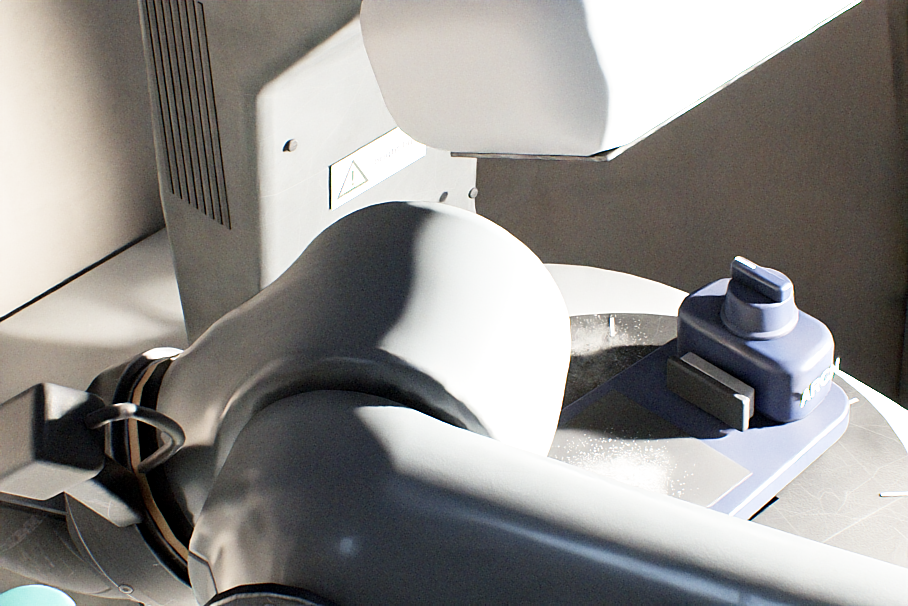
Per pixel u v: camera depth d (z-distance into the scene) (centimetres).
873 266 177.6
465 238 55.8
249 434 52.0
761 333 92.2
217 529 50.6
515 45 65.5
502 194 140.9
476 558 48.4
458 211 56.7
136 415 50.3
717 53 67.7
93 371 112.1
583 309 105.1
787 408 92.3
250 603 48.2
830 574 49.4
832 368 92.9
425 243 55.2
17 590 80.2
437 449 50.0
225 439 54.1
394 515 48.7
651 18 65.8
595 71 65.2
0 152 111.4
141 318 115.0
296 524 48.9
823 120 163.5
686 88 67.4
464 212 56.8
